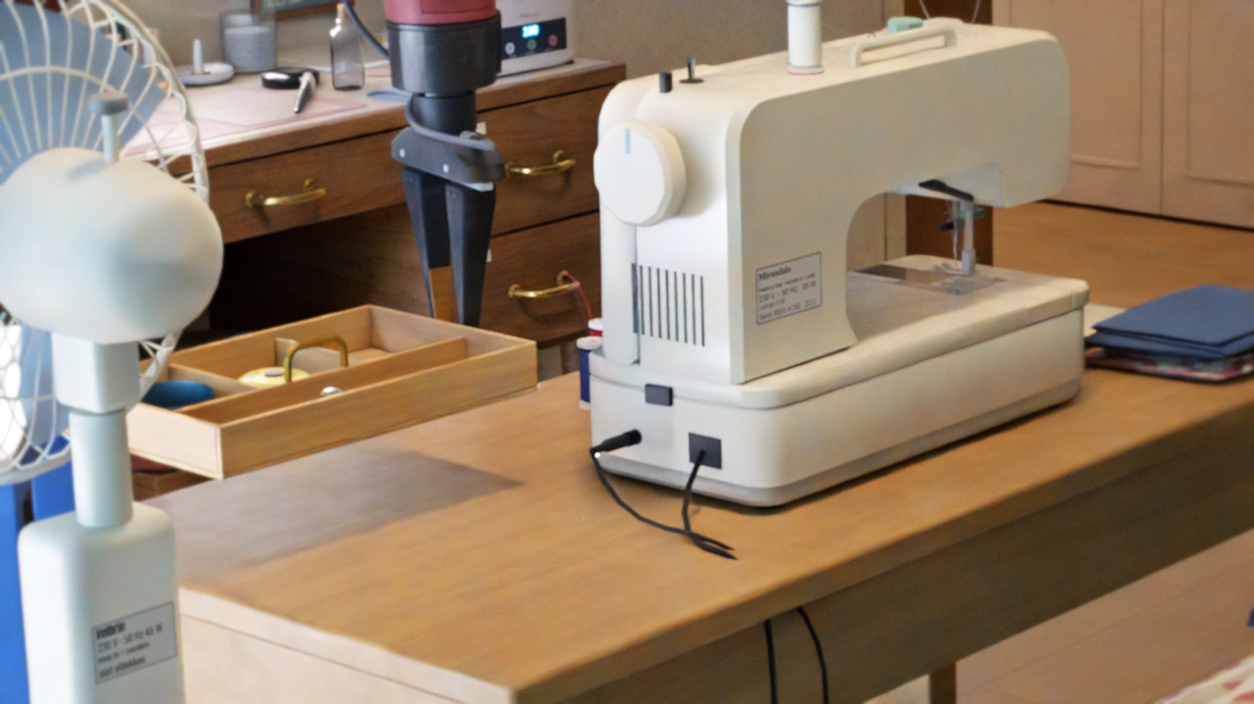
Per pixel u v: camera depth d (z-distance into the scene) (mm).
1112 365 2502
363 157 3634
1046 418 2375
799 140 2149
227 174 3489
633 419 2215
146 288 1690
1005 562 2269
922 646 2210
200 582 2059
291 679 2067
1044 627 4112
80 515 1786
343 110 3641
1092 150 6564
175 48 3989
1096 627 4106
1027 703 3849
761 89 2136
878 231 4865
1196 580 4276
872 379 2213
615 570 2057
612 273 2200
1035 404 2367
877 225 4860
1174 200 6449
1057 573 2321
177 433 2063
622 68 3926
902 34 2244
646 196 2119
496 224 3810
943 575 2216
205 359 2237
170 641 1820
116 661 1793
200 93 3794
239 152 3492
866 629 2159
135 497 3576
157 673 1817
